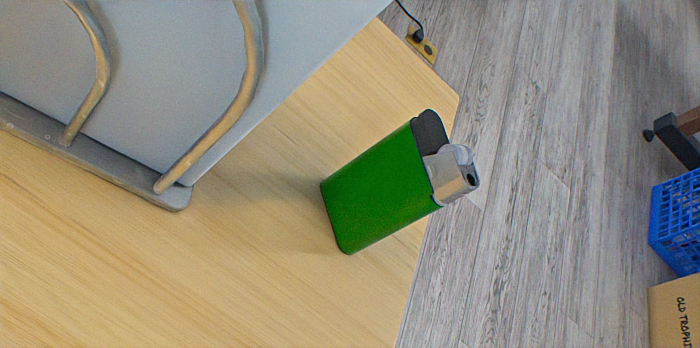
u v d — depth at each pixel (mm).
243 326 224
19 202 194
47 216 197
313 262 251
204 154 206
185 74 177
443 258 1796
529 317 1931
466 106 2095
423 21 2110
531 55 2448
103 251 204
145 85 184
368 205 245
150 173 218
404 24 2045
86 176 209
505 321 1861
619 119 2702
